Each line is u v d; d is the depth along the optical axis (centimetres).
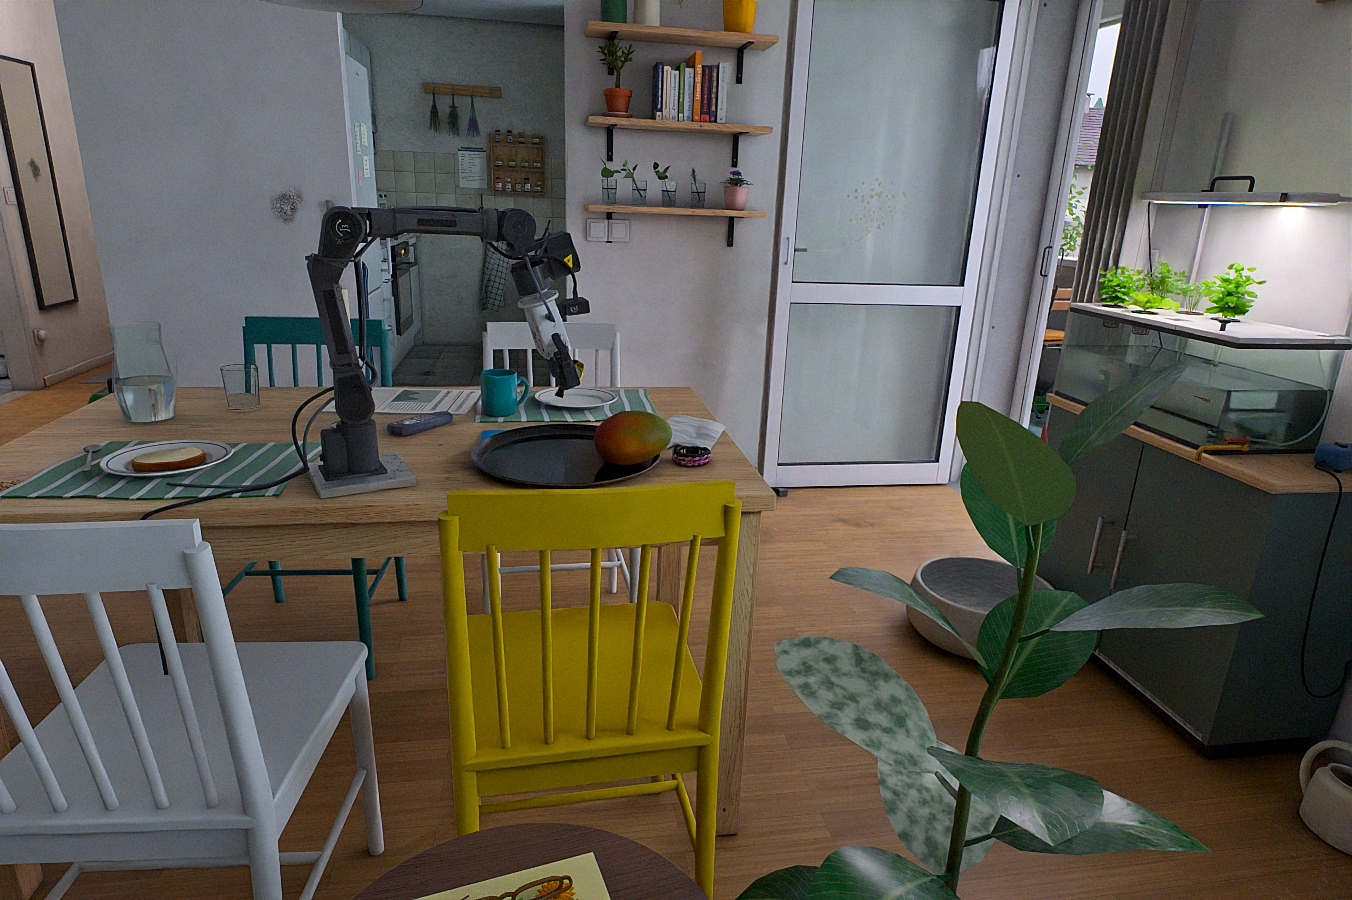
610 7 298.7
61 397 468.3
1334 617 185.0
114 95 288.1
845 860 75.3
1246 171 218.2
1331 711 194.3
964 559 261.1
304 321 227.6
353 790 144.7
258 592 255.8
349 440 136.0
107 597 249.0
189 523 88.7
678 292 350.1
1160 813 177.0
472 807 118.9
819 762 188.6
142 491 131.2
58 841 104.7
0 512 121.3
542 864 93.5
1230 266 208.5
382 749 186.9
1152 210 237.8
